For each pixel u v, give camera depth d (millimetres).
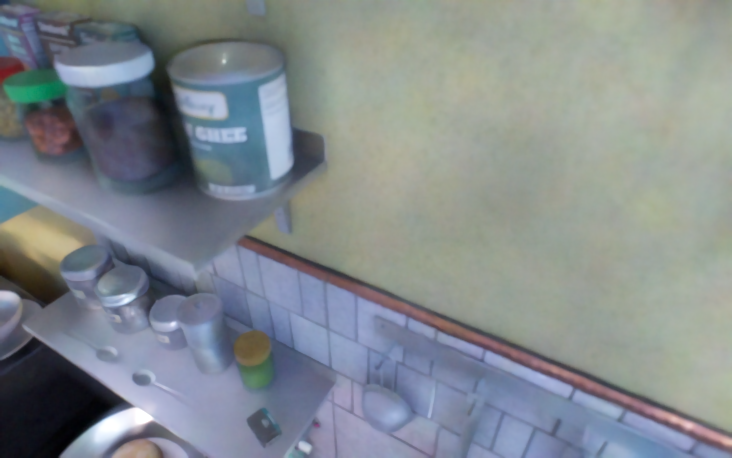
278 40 462
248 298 760
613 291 419
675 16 293
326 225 574
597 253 407
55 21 533
